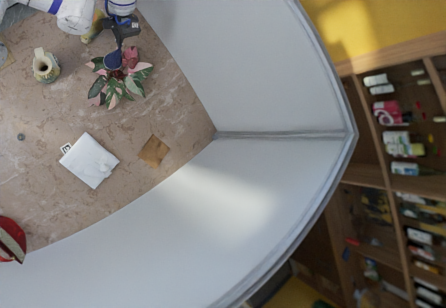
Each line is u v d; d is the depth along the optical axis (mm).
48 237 935
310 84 405
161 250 512
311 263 852
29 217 963
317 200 238
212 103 1005
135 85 964
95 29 969
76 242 839
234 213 458
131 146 1056
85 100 1115
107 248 680
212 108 1024
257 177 521
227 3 616
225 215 479
